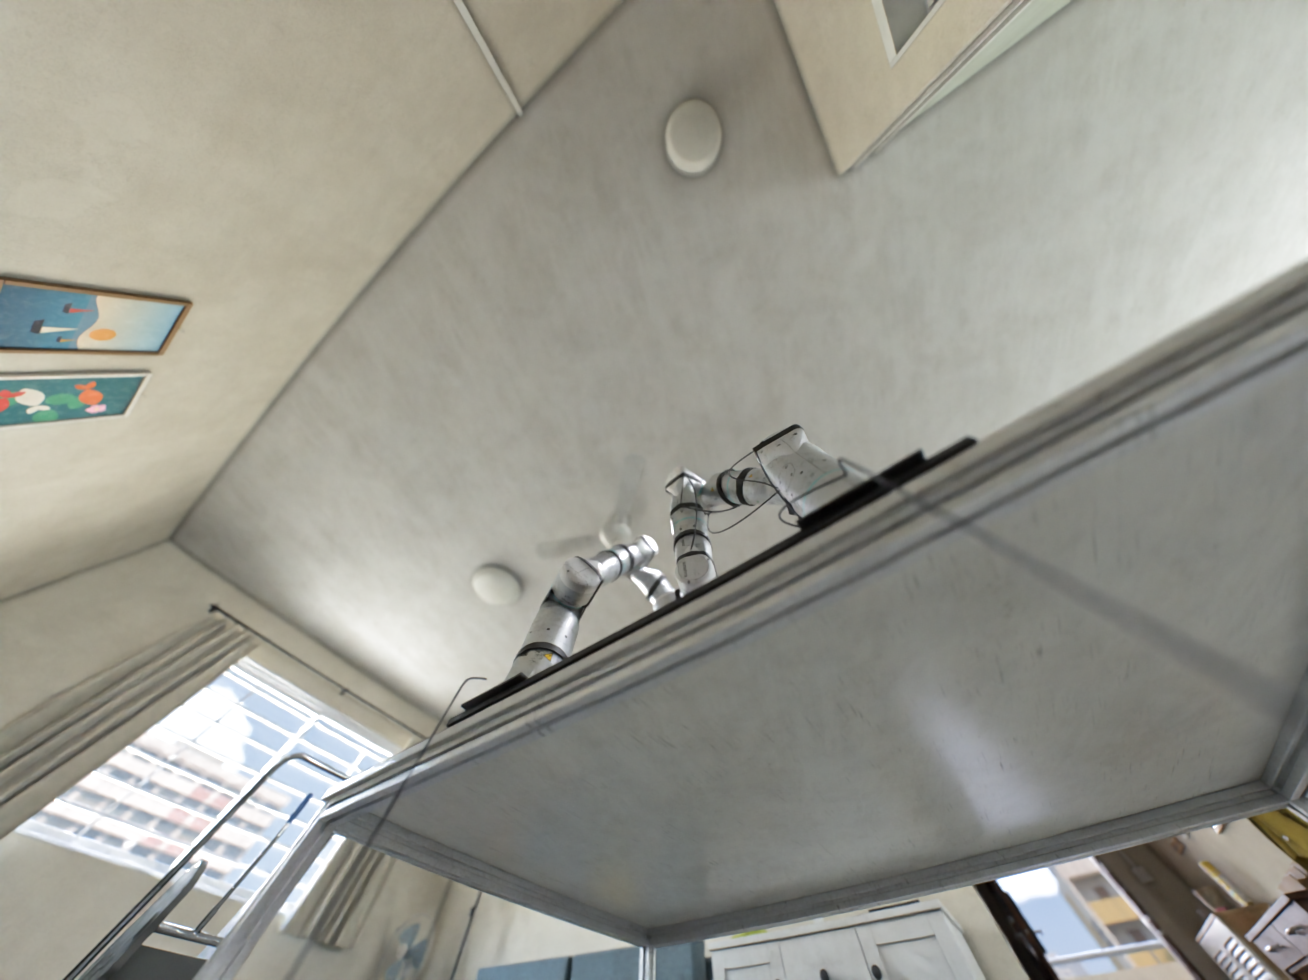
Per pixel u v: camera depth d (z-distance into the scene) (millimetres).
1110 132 1481
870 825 748
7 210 760
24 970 1424
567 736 576
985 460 346
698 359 1981
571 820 732
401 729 3287
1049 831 784
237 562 2672
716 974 1289
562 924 2164
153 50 714
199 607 2530
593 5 1264
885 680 508
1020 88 1422
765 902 1005
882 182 1590
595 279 1795
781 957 1229
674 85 1440
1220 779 676
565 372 2015
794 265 1759
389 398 2077
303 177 1144
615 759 610
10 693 1729
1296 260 1690
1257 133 1465
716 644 423
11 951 1422
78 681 1926
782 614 395
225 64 803
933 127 1492
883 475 421
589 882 922
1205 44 1339
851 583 369
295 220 1251
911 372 1998
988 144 1514
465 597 2817
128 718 1978
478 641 3056
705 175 1589
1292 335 250
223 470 2297
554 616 831
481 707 619
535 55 1299
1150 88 1408
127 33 673
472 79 1229
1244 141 1479
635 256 1746
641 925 1126
